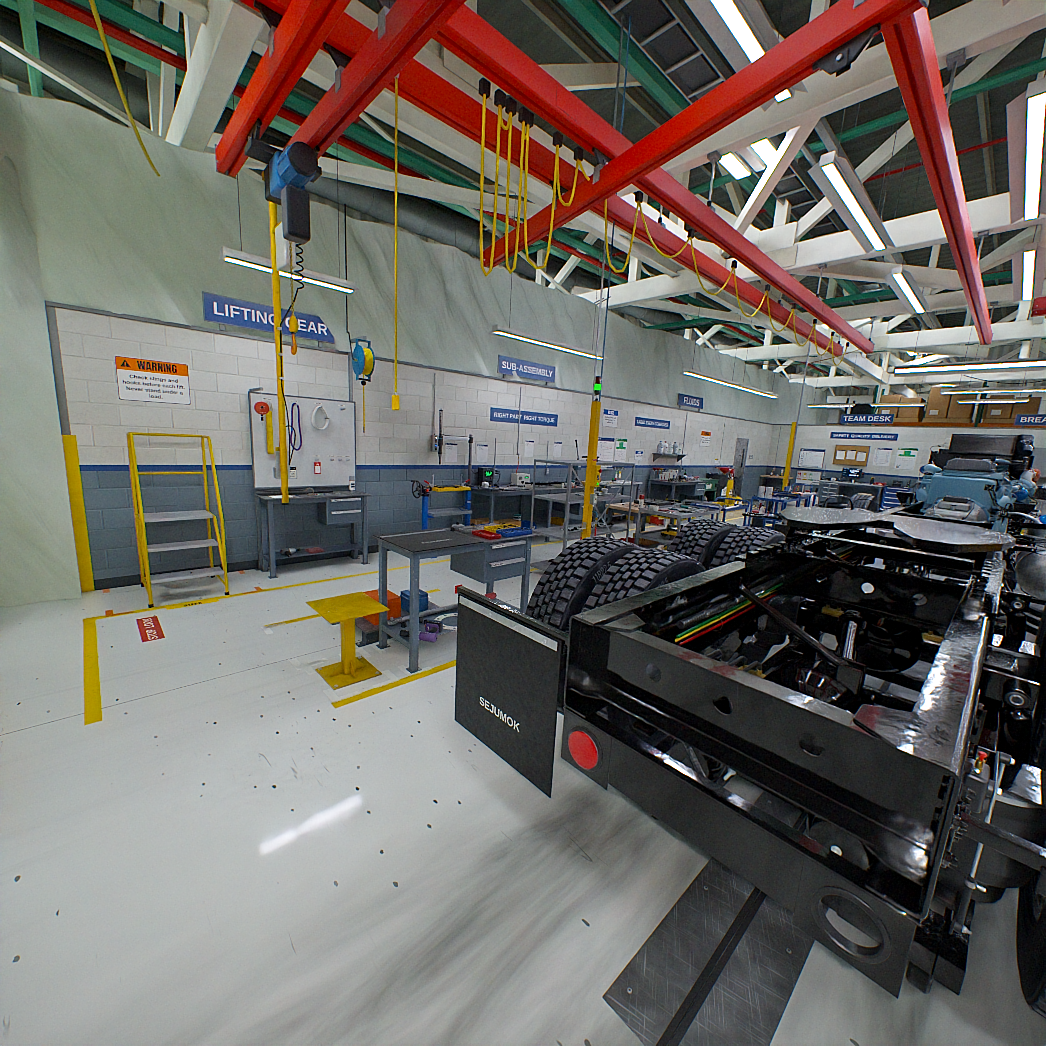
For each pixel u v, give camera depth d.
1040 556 4.278
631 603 1.503
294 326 3.137
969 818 0.870
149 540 4.758
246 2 2.307
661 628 1.779
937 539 1.856
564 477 8.965
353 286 4.919
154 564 4.822
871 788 0.950
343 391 5.833
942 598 2.078
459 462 7.224
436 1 1.957
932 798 0.879
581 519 9.542
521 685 1.750
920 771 0.889
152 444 4.644
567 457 8.923
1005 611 3.685
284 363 5.330
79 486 4.328
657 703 1.307
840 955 0.921
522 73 2.727
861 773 0.960
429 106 2.989
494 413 7.528
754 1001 1.449
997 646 2.103
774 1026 1.390
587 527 4.839
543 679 1.658
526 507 8.395
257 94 2.600
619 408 9.781
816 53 2.108
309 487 5.411
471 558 3.751
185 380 4.735
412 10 2.040
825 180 4.463
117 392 4.402
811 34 2.115
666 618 1.793
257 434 5.204
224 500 5.155
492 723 1.907
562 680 2.325
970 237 4.505
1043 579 4.262
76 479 4.307
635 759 1.246
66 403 4.179
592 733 1.351
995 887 1.227
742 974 1.522
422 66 2.841
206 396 4.879
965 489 5.450
